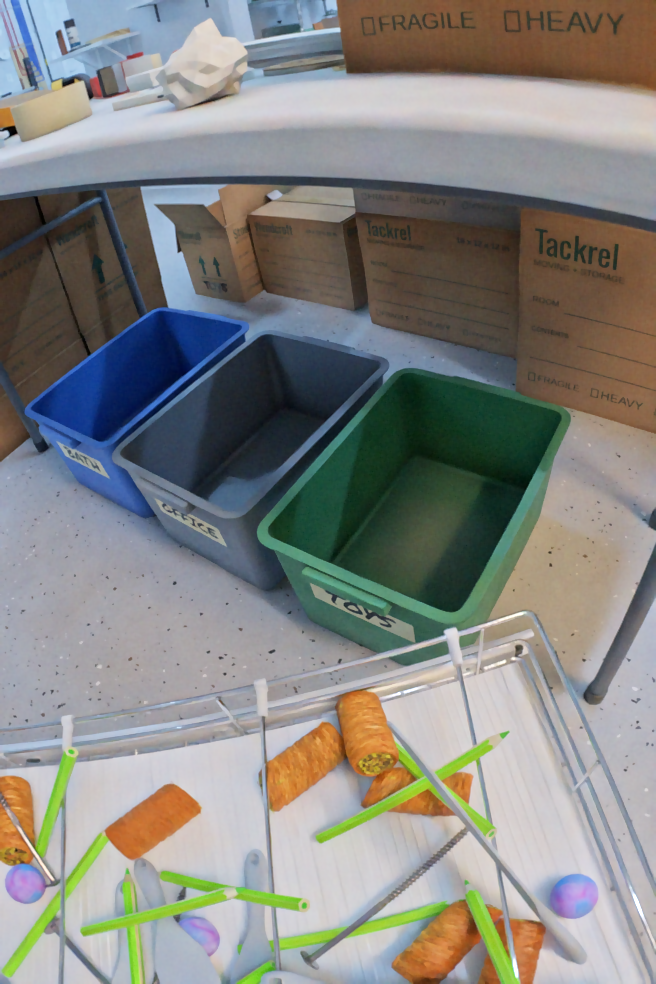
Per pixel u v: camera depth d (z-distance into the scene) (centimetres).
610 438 110.4
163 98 51.3
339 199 155.1
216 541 92.8
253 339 113.6
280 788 40.9
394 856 38.3
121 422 131.8
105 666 90.1
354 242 148.8
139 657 90.8
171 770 45.8
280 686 84.1
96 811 43.2
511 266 117.9
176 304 182.0
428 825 39.8
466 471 104.6
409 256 132.1
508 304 124.9
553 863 35.4
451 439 102.2
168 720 82.0
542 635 42.5
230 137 33.1
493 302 126.9
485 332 133.9
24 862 38.8
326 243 149.3
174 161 37.1
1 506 123.7
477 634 82.6
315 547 89.3
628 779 64.4
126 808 43.4
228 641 91.1
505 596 89.3
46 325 132.0
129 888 36.3
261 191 162.2
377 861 38.2
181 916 36.0
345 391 111.6
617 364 104.8
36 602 101.8
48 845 38.8
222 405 111.5
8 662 92.4
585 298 99.9
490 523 95.7
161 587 100.8
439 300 135.7
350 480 92.8
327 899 36.4
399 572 91.6
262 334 114.4
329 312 161.6
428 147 26.9
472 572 89.4
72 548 110.8
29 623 98.4
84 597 101.3
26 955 33.1
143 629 94.7
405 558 93.4
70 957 33.3
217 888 33.2
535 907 27.4
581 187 23.7
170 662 89.5
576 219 90.5
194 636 92.5
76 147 41.7
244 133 32.3
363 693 44.9
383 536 97.3
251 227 161.3
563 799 39.0
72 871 38.2
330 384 112.9
